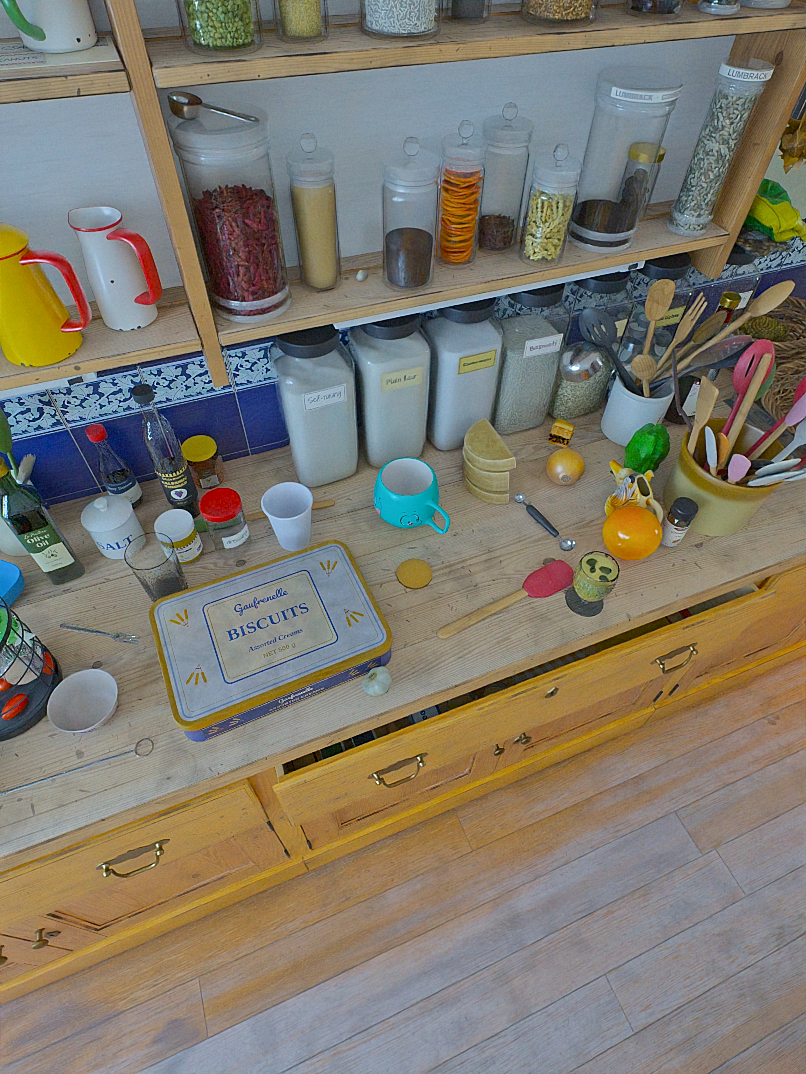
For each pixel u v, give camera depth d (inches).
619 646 44.63
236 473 49.67
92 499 47.56
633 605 42.58
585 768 69.73
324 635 37.73
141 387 38.06
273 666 36.35
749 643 66.76
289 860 58.41
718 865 63.78
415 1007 55.86
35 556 39.77
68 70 25.11
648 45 39.14
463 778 60.84
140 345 34.84
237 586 39.84
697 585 43.77
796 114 39.55
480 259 41.95
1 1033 54.06
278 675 35.99
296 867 59.47
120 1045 53.74
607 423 52.56
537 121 40.01
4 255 29.22
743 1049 54.54
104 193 33.76
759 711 74.51
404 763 42.61
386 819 61.06
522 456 51.69
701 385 40.70
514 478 50.04
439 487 49.21
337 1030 54.72
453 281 40.04
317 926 59.61
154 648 39.66
